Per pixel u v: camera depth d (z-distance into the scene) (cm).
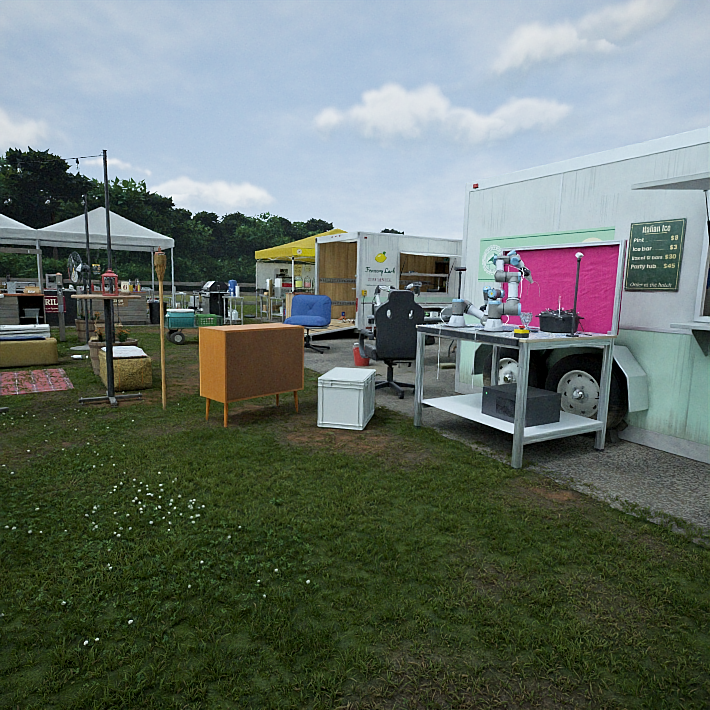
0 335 729.2
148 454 349.1
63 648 165.4
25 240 1443.9
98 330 690.9
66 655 161.2
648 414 395.2
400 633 176.6
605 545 242.0
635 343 401.0
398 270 1140.1
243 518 254.7
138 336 1071.6
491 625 182.7
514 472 330.0
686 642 177.4
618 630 182.3
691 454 369.8
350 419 421.2
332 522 257.7
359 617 184.9
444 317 772.5
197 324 960.0
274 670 159.3
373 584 205.5
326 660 162.2
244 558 222.5
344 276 1307.6
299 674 157.9
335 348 948.6
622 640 176.1
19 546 225.0
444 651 169.2
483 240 533.6
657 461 362.4
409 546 235.9
